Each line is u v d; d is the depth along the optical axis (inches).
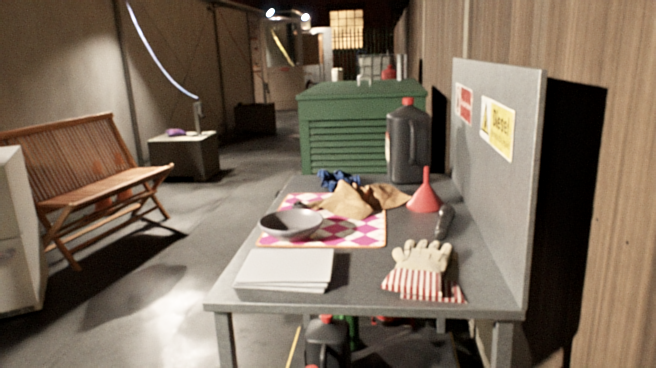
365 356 71.29
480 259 41.88
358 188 57.53
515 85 34.46
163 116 232.81
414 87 114.27
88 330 92.32
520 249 33.53
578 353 35.63
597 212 32.26
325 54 622.75
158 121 227.85
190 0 266.64
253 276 38.87
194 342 86.87
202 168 196.24
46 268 114.41
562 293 38.75
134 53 206.37
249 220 149.26
